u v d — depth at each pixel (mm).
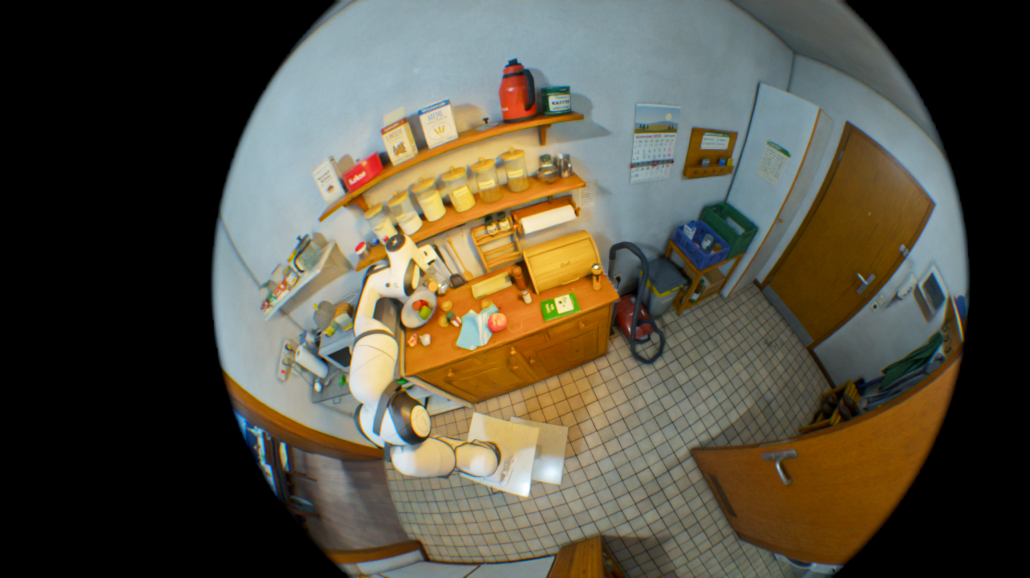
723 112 1044
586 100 790
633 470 1240
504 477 712
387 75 345
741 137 1252
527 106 589
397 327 969
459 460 478
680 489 1108
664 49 667
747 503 670
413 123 549
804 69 683
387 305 935
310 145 285
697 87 872
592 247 1165
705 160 1252
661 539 854
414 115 529
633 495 1116
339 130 357
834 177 977
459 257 1029
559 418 1500
